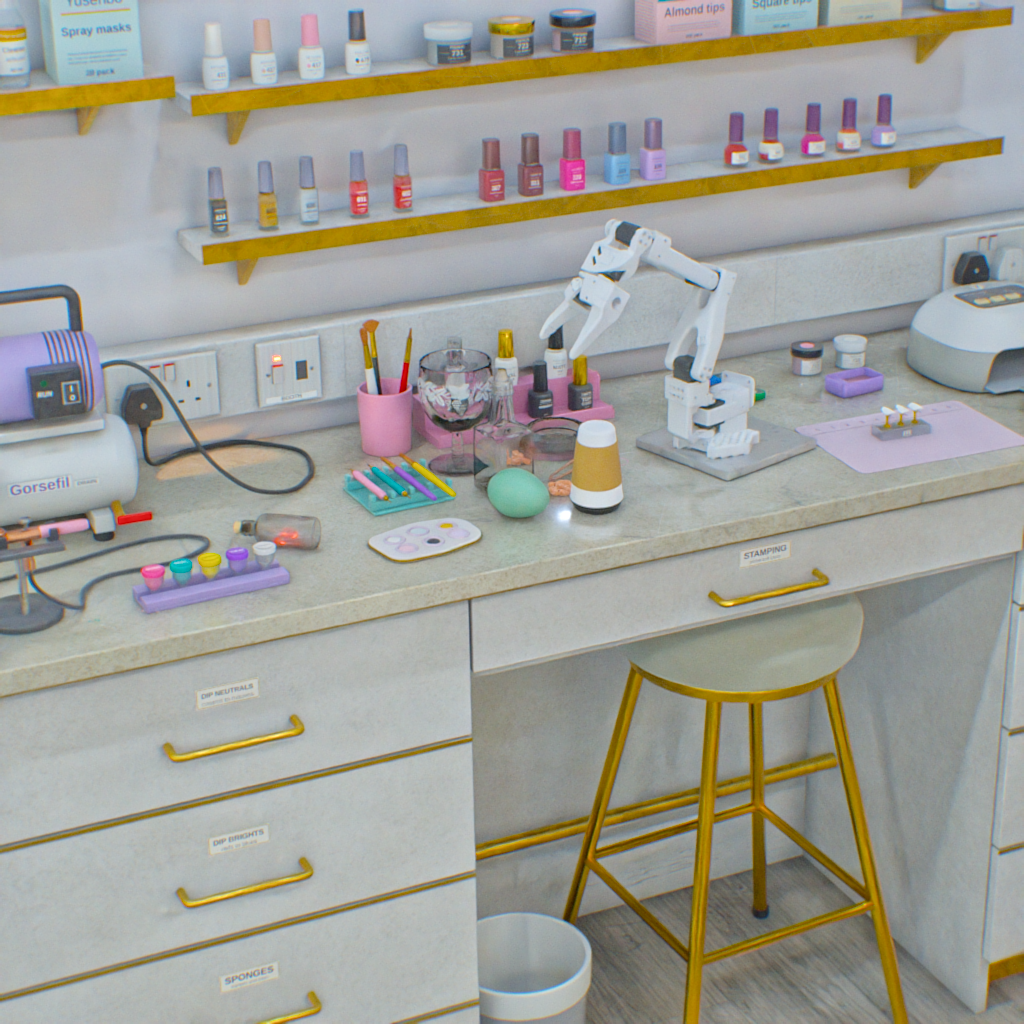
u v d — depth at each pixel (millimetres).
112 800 2400
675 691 2827
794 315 3109
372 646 2472
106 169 2657
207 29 2588
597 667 3248
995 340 2960
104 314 2722
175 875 2470
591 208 2839
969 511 2780
